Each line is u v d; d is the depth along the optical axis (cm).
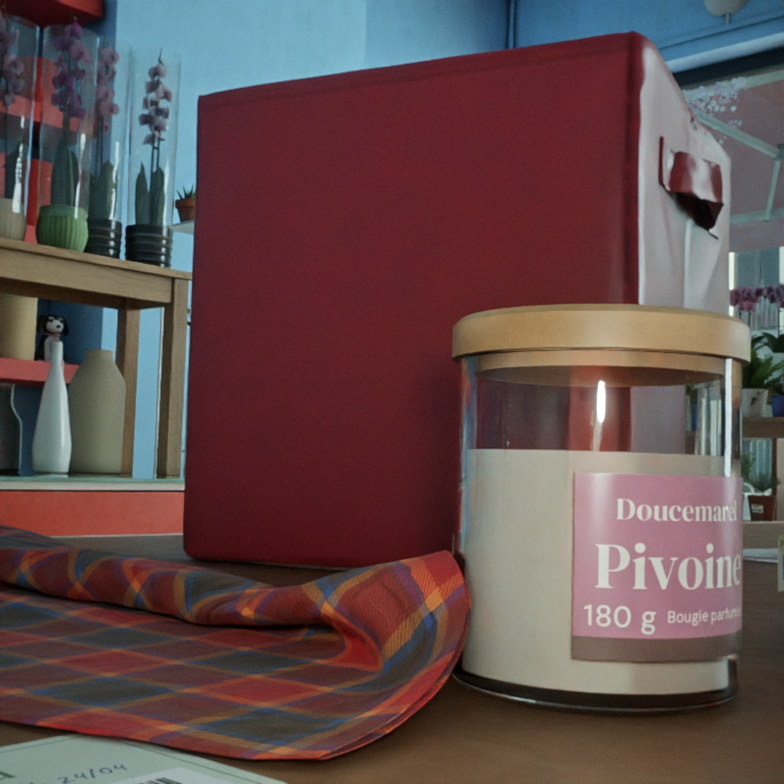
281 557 63.5
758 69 564.9
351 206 63.0
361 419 61.7
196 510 66.4
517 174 58.7
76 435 276.3
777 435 476.2
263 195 65.6
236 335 65.8
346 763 22.4
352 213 62.9
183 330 284.6
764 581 64.8
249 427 65.0
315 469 62.8
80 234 268.1
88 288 265.7
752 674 34.1
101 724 24.1
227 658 32.7
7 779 20.5
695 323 27.9
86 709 25.6
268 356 64.7
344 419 62.2
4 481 207.5
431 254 60.6
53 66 402.0
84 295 289.9
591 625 27.2
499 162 59.2
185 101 432.0
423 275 60.7
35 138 414.6
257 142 66.1
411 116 61.7
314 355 63.3
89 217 277.9
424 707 27.9
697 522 27.8
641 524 27.3
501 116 59.4
